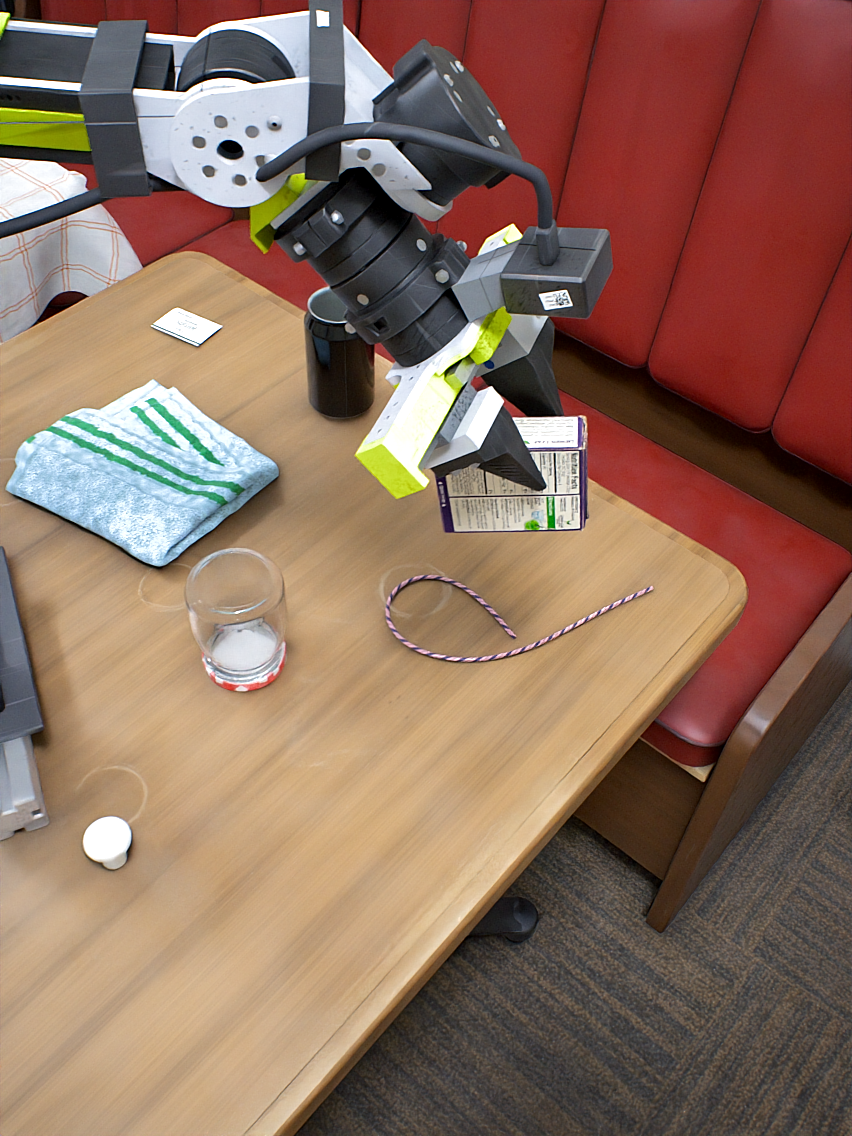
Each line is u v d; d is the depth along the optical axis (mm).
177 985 715
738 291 1346
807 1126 1369
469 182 511
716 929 1532
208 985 716
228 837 785
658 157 1336
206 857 774
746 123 1255
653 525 1003
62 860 769
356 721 853
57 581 933
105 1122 661
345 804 806
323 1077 683
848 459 1359
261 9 1658
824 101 1182
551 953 1501
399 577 950
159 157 491
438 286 543
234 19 1686
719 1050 1425
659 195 1362
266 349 1147
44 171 1356
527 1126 1357
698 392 1462
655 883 1573
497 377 620
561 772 830
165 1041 692
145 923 742
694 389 1463
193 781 813
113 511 942
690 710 1223
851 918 1550
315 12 498
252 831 789
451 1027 1432
